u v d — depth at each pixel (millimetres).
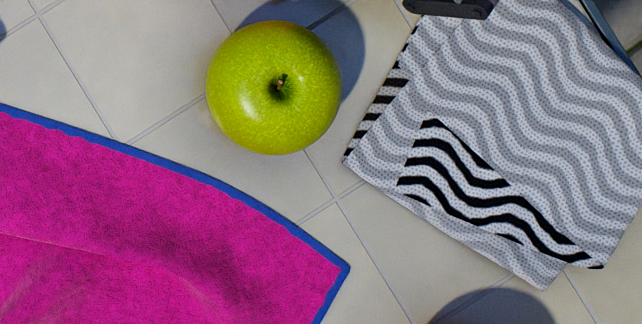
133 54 826
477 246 814
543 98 817
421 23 824
